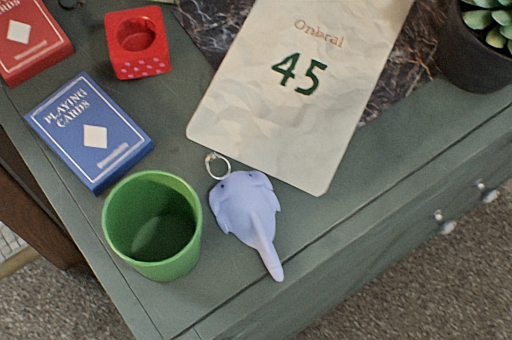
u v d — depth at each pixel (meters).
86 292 1.384
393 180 0.575
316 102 0.594
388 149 0.584
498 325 1.376
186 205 0.514
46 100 0.573
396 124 0.593
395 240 0.918
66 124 0.566
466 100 0.602
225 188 0.549
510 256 1.426
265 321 0.678
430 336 1.366
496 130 0.595
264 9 0.625
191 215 0.522
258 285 0.545
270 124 0.586
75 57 0.609
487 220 1.452
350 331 1.367
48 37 0.594
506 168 1.045
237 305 0.539
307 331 1.365
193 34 0.617
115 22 0.557
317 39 0.616
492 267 1.417
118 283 0.540
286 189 0.570
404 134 0.589
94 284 1.389
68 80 0.601
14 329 1.356
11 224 1.072
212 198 0.553
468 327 1.374
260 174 0.560
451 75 0.596
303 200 0.567
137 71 0.563
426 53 0.615
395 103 0.599
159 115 0.591
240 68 0.604
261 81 0.600
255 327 0.666
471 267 1.416
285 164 0.574
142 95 0.598
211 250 0.551
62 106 0.571
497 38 0.512
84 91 0.577
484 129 0.595
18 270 1.396
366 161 0.580
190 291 0.539
